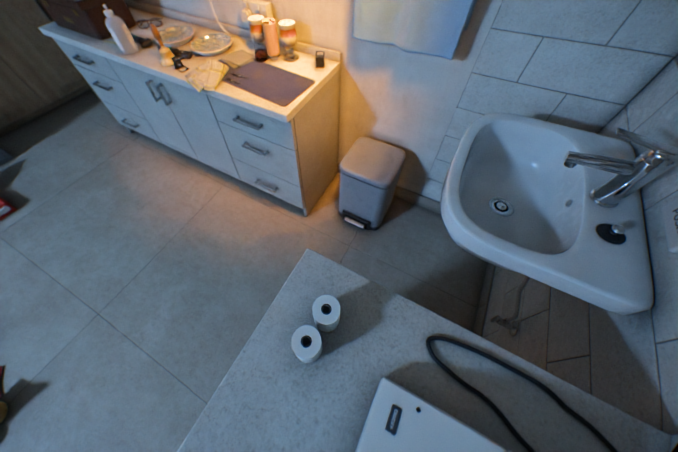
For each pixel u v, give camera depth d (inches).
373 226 61.19
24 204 69.48
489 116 33.13
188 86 47.64
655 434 15.45
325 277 21.08
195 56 51.72
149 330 51.23
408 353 17.93
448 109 46.01
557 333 28.94
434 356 17.57
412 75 44.95
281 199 68.40
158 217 66.12
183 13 59.87
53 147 81.76
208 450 15.45
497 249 22.98
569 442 15.37
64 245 62.30
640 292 20.72
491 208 31.72
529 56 35.78
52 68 88.04
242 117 47.96
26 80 84.20
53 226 65.39
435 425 14.18
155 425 43.23
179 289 55.62
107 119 89.21
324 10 44.54
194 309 53.23
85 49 56.69
